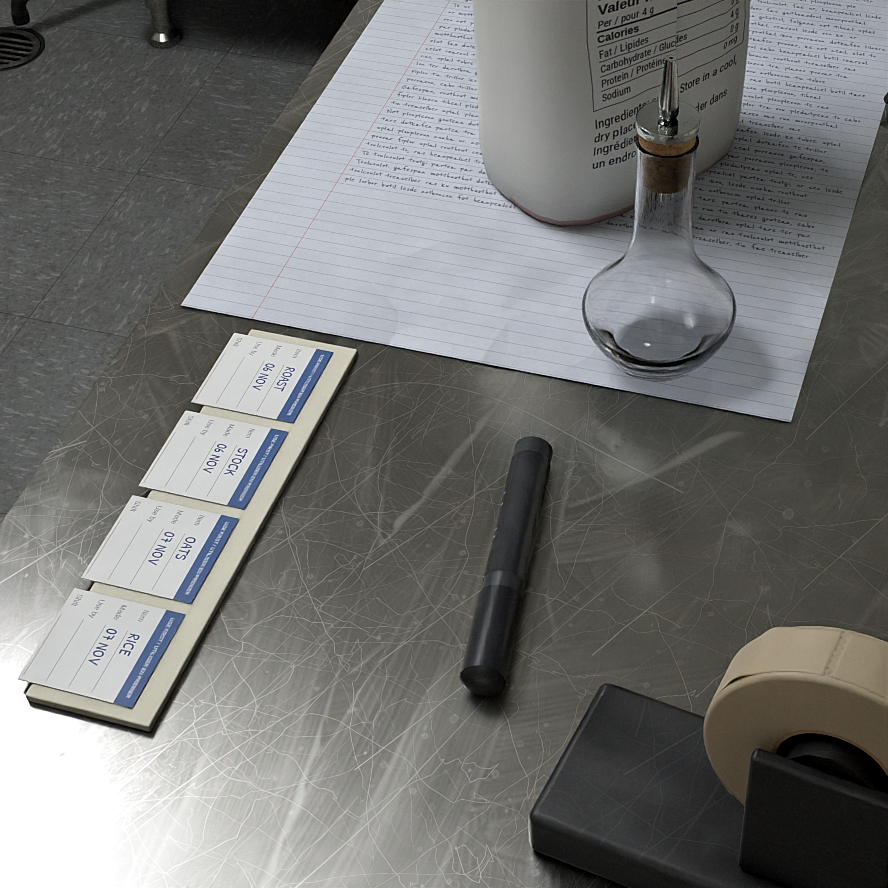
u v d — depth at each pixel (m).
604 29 0.876
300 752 0.727
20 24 2.732
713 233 0.945
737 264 0.927
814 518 0.803
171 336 0.907
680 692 0.740
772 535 0.797
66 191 2.489
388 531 0.808
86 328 2.286
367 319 0.908
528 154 0.928
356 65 1.068
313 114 1.035
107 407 0.873
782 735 0.616
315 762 0.723
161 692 0.745
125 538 0.805
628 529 0.803
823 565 0.784
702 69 0.924
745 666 0.612
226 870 0.690
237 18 2.781
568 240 0.946
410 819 0.702
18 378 2.226
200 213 2.443
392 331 0.901
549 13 0.866
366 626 0.771
